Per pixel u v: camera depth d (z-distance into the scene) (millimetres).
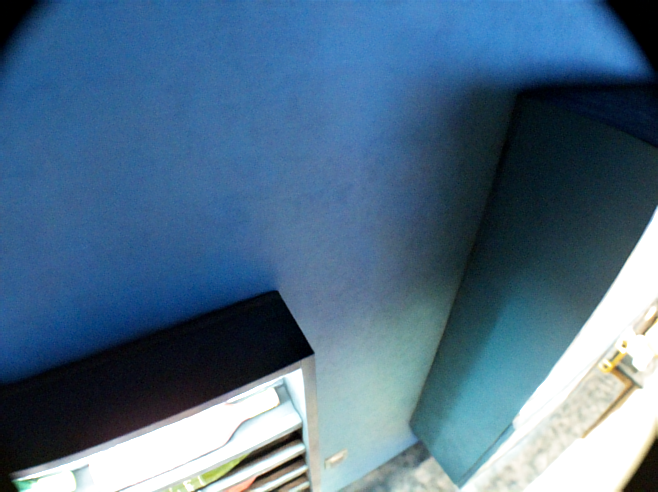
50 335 372
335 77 371
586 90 602
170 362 413
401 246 606
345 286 593
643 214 406
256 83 335
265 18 303
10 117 245
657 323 1954
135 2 247
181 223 381
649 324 1998
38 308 348
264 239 450
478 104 501
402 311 742
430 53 410
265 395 545
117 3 241
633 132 399
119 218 343
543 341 624
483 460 905
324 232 496
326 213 477
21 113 248
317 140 406
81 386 382
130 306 407
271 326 458
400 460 1470
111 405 365
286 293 530
